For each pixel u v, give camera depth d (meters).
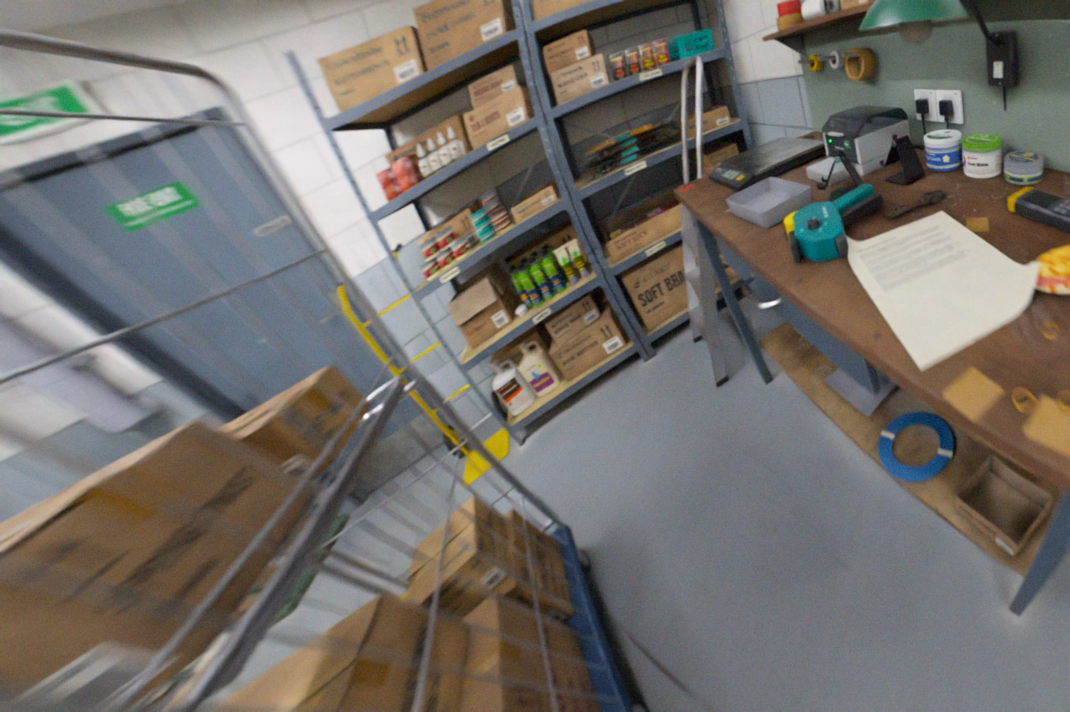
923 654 0.638
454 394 0.892
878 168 0.962
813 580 0.831
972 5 0.659
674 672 0.507
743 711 0.459
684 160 1.510
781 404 1.429
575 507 0.902
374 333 0.592
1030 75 0.772
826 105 1.350
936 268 0.552
